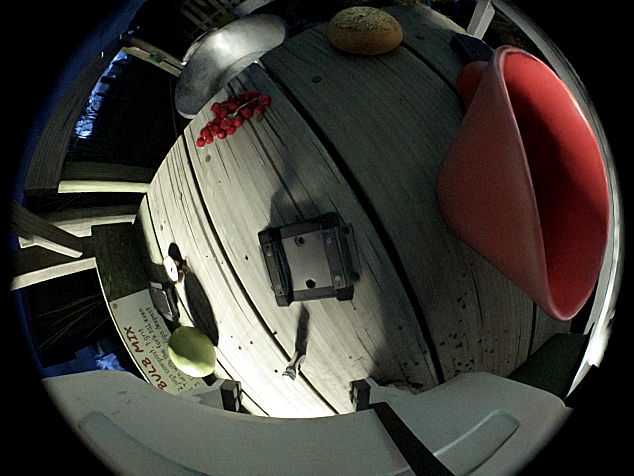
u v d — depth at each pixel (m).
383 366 0.130
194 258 0.175
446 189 0.079
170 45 1.243
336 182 0.123
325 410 0.157
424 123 0.099
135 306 0.179
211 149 0.151
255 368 0.174
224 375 0.198
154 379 0.139
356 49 0.090
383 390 0.073
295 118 0.125
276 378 0.167
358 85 0.107
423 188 0.108
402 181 0.111
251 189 0.142
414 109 0.099
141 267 0.221
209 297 0.175
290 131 0.127
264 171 0.137
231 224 0.152
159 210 0.191
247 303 0.160
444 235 0.107
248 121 0.136
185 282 0.187
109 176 0.177
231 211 0.151
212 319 0.180
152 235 0.203
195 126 0.156
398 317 0.122
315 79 0.114
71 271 0.088
